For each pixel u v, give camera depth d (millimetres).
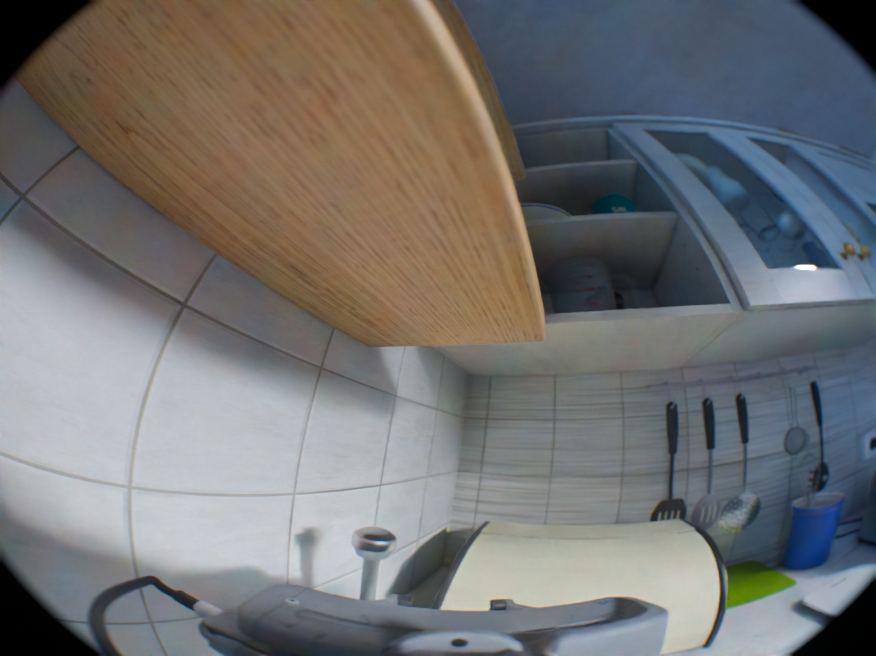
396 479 366
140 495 87
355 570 237
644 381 546
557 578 225
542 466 533
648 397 525
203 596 75
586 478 486
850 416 217
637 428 501
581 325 371
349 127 83
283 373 228
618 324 356
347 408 300
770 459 317
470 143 89
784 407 355
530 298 195
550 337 421
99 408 83
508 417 619
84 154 55
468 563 281
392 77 63
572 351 471
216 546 116
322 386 270
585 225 475
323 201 123
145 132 62
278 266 182
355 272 184
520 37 643
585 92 873
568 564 249
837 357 307
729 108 626
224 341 178
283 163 99
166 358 134
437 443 507
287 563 164
